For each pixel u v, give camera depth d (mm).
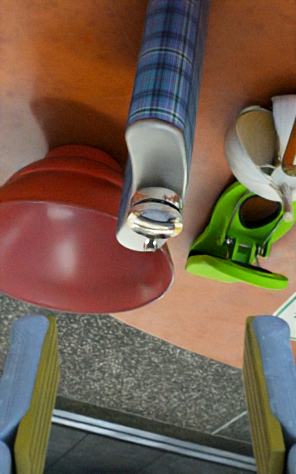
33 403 247
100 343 2579
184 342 717
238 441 3135
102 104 480
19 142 518
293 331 676
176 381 2745
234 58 437
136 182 358
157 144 336
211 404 2870
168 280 505
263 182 448
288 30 417
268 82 449
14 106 491
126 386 2830
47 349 267
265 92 455
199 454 3292
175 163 344
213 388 2756
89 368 2745
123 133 499
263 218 538
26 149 523
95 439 3310
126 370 2722
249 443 3138
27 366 259
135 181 358
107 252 544
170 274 499
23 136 513
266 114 463
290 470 226
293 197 456
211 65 444
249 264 530
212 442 3176
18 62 460
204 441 3178
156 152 340
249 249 539
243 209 547
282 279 504
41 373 258
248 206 544
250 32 421
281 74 443
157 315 683
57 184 459
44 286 549
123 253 538
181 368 2657
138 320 694
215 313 668
